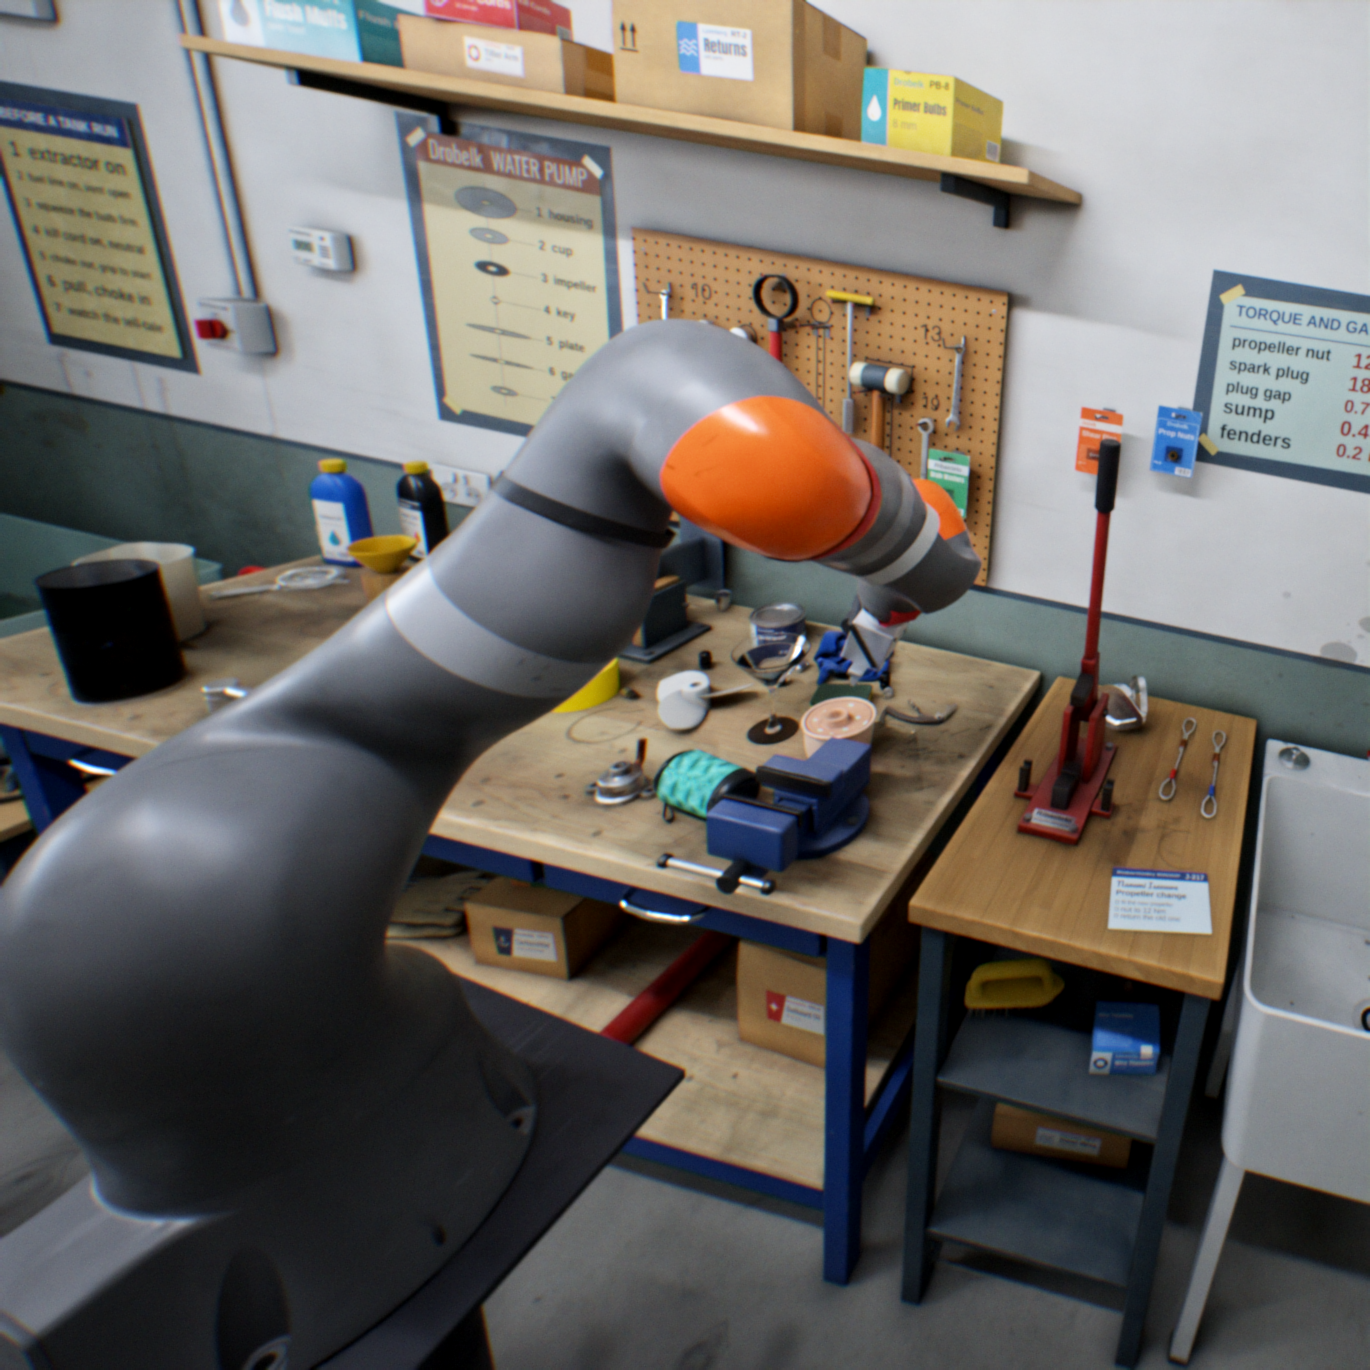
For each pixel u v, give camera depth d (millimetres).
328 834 465
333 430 1651
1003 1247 1165
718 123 1093
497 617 475
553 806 1023
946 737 1298
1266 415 1360
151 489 1767
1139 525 1452
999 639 1563
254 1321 497
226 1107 447
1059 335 1373
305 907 447
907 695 1397
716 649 1439
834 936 942
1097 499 1062
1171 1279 1307
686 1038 1338
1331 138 1224
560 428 513
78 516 1822
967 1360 1173
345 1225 514
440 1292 548
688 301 1430
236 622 1285
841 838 1032
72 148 1542
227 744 471
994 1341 1198
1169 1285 1299
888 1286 1240
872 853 1034
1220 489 1410
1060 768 1218
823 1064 1320
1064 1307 1250
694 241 1396
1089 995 1236
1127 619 1509
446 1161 567
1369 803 1395
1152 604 1493
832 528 567
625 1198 1292
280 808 454
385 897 496
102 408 1722
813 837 1013
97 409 1725
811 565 1576
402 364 1581
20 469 1806
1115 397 1390
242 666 1185
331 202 1502
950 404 1413
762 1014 1315
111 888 402
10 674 1092
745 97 1102
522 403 1566
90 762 1131
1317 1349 1251
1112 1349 1211
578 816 1014
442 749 527
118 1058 402
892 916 1403
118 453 1751
